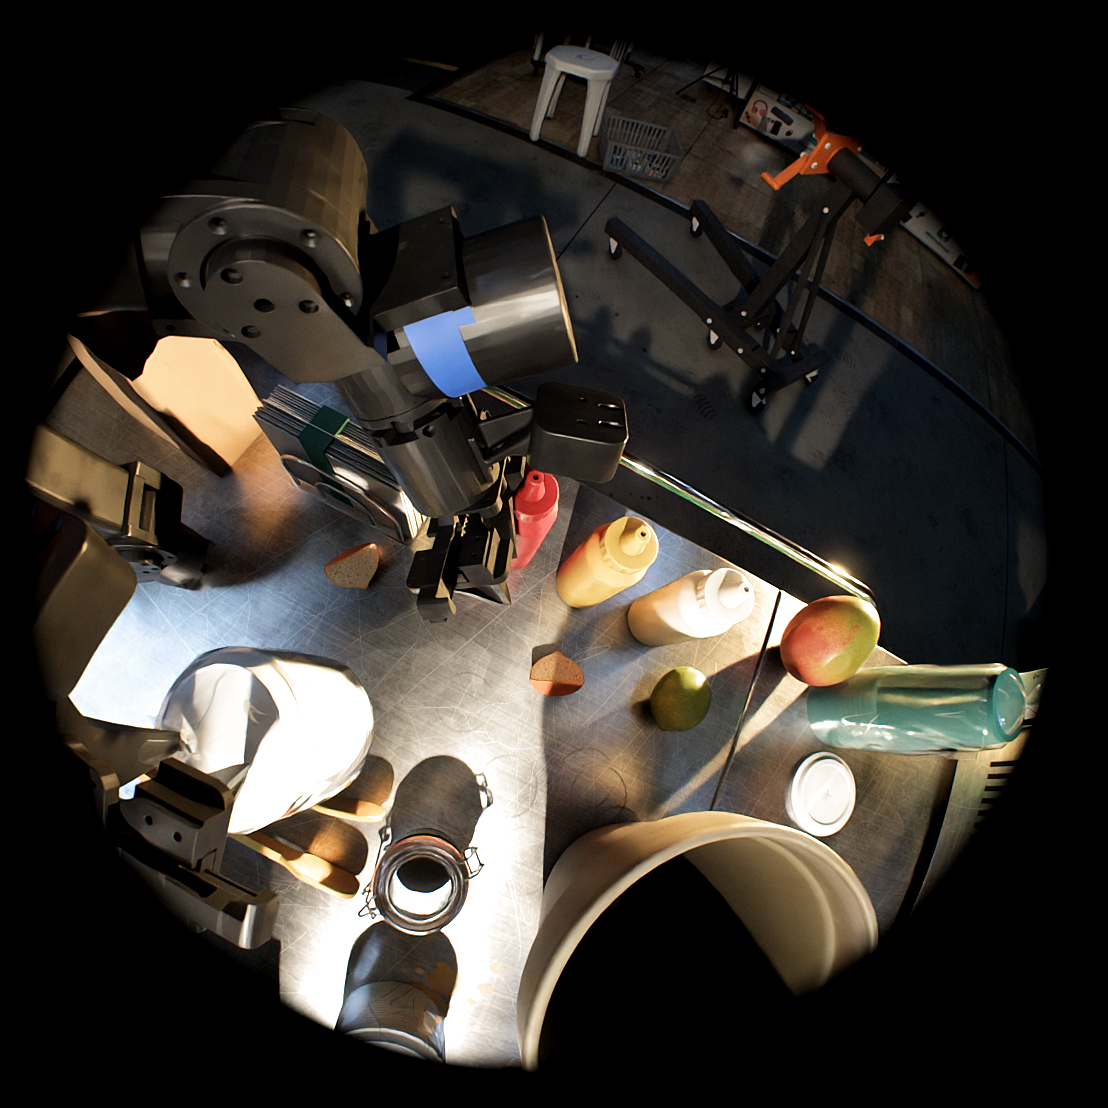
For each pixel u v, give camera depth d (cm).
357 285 13.7
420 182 187.6
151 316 40.0
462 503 24.5
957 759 52.7
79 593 9.9
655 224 206.9
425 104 208.0
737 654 50.9
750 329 197.0
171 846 11.8
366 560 44.2
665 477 61.8
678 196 218.2
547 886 36.5
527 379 166.0
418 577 25.8
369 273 16.5
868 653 43.9
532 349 17.8
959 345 236.3
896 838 48.0
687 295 177.3
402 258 16.2
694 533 160.5
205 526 44.1
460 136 203.0
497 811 41.8
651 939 39.7
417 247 16.2
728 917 36.1
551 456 21.9
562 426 21.4
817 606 47.2
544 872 40.9
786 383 171.9
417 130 199.5
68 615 9.6
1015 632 180.6
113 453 44.1
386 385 19.1
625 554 35.0
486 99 218.1
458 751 42.8
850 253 236.9
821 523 172.9
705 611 35.9
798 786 46.9
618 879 23.0
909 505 186.1
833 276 224.8
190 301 12.7
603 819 43.3
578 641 48.0
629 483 161.4
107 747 16.4
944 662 166.6
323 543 46.0
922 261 258.8
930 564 179.2
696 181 226.3
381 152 190.2
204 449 41.4
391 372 18.8
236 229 10.9
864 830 47.6
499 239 16.3
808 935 28.9
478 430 23.3
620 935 39.3
